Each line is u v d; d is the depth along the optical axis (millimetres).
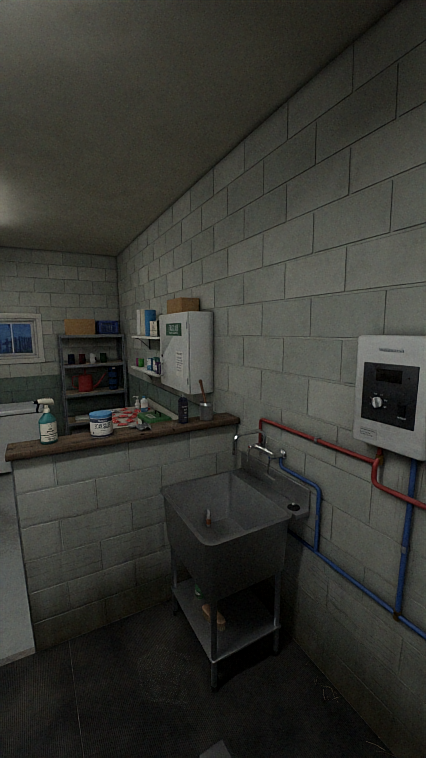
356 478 1444
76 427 5122
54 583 1842
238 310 2171
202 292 2607
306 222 1579
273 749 1390
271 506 1823
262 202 1858
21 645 1883
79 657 1812
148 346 3983
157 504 2092
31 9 1114
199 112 1708
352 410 1435
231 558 1535
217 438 2245
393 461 1281
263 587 2175
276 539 1662
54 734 1442
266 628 1781
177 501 2037
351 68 1286
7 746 1391
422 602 1214
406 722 1301
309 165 1529
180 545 1793
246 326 2105
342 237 1404
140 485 2018
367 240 1305
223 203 2224
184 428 2061
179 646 1883
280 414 1876
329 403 1548
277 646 1814
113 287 5107
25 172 2329
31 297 4588
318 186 1494
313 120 1482
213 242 2389
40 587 1807
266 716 1520
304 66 1397
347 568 1526
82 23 1178
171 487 2009
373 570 1404
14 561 2599
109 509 1942
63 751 1380
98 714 1528
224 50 1314
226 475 2196
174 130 1866
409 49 1085
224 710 1548
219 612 1889
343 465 1503
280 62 1376
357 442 1425
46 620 1846
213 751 646
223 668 1754
